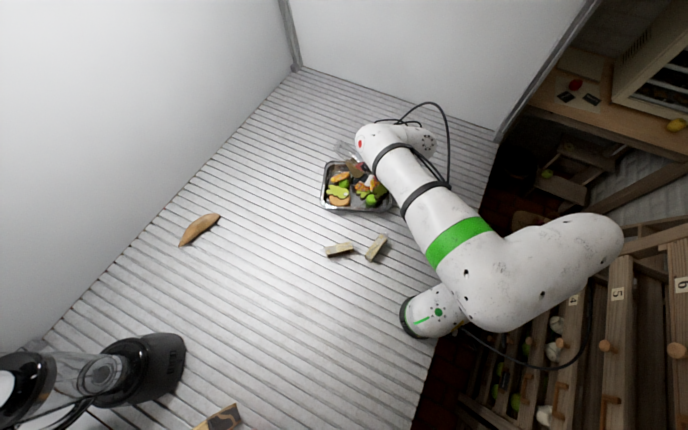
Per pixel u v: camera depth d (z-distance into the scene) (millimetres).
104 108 783
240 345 878
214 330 897
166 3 819
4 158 641
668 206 1277
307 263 1007
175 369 805
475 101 1239
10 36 578
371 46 1239
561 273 347
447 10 980
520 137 2029
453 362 1506
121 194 926
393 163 530
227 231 1074
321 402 813
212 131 1174
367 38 1214
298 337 892
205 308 929
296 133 1301
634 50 1203
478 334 1574
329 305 951
